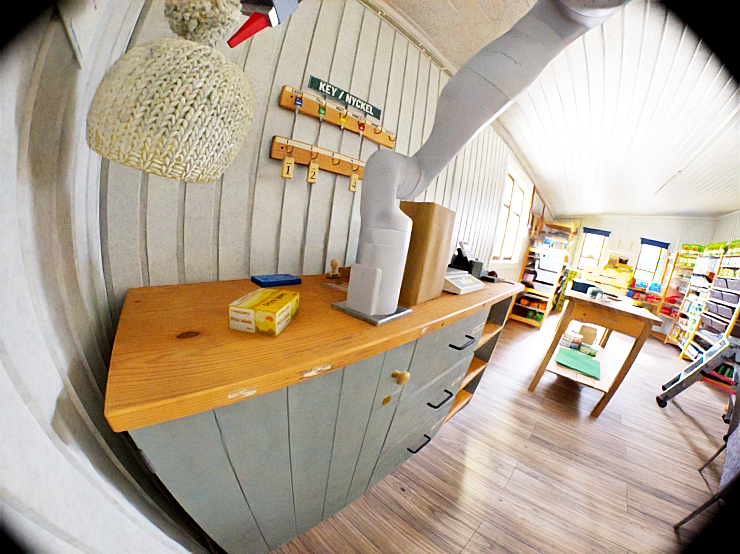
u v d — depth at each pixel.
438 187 1.107
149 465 0.183
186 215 0.491
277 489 0.352
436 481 0.818
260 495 0.326
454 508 0.680
